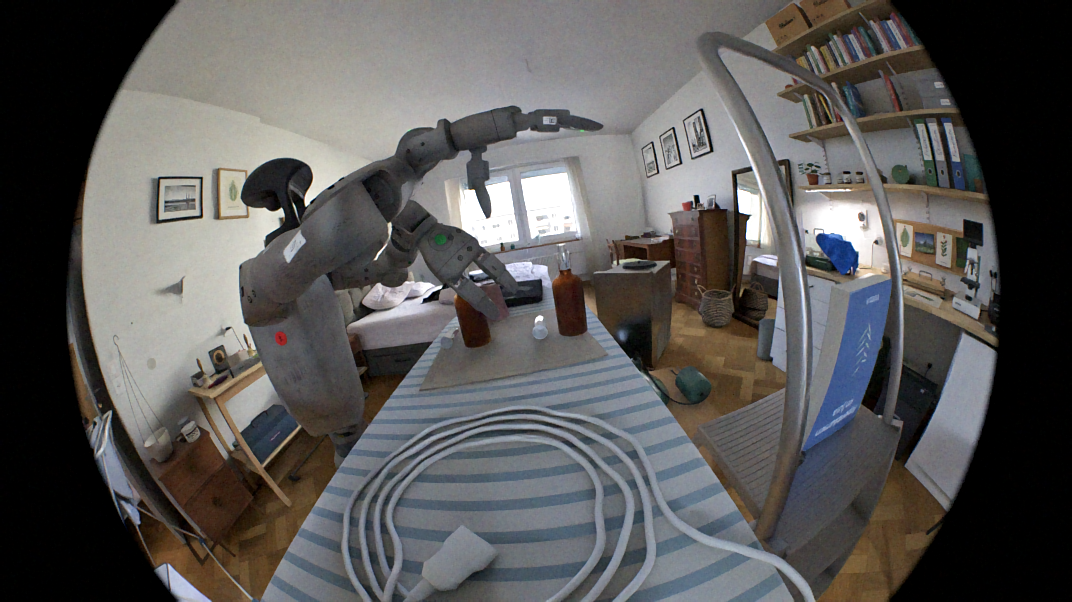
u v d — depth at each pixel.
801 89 0.728
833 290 0.163
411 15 0.899
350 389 0.363
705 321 2.257
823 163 0.933
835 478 0.127
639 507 0.140
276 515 0.664
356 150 2.667
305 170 0.301
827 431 0.183
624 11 1.075
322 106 1.471
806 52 0.496
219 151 0.771
